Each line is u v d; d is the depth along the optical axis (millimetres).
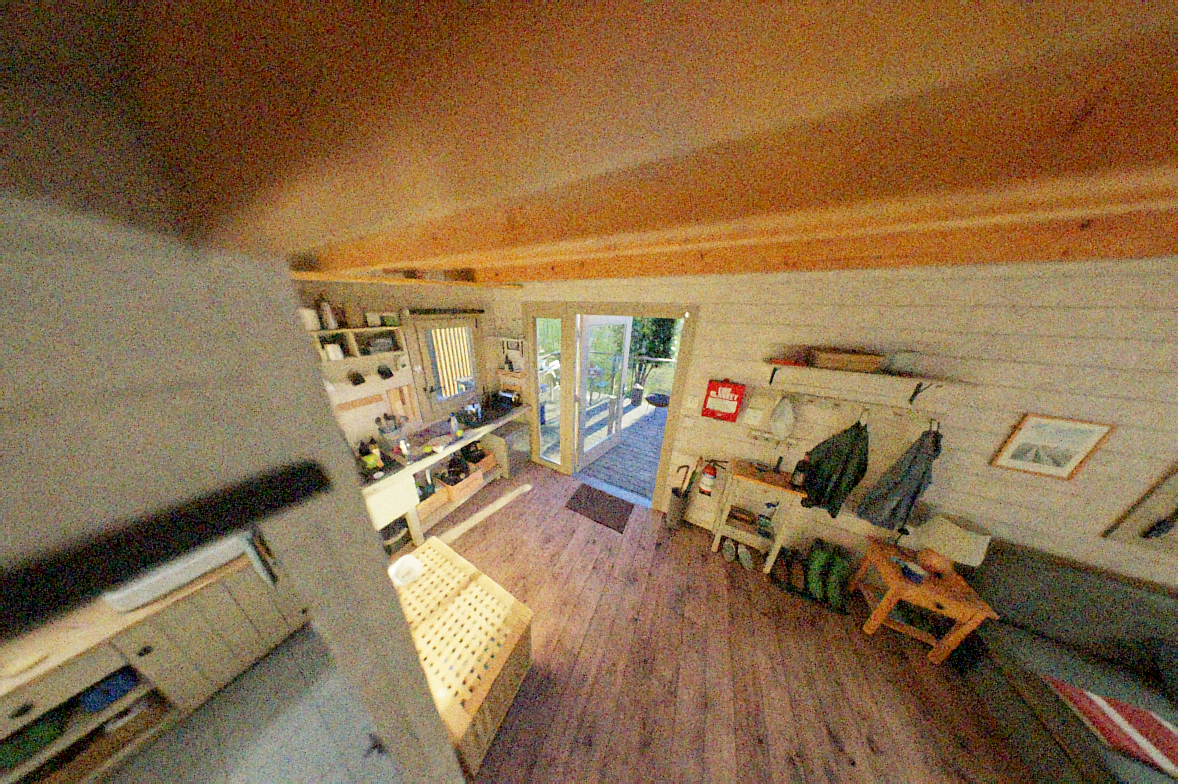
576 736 1286
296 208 147
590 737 1284
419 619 1346
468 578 1552
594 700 1405
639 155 89
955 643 1497
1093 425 1260
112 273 235
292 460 367
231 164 144
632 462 3574
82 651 1000
